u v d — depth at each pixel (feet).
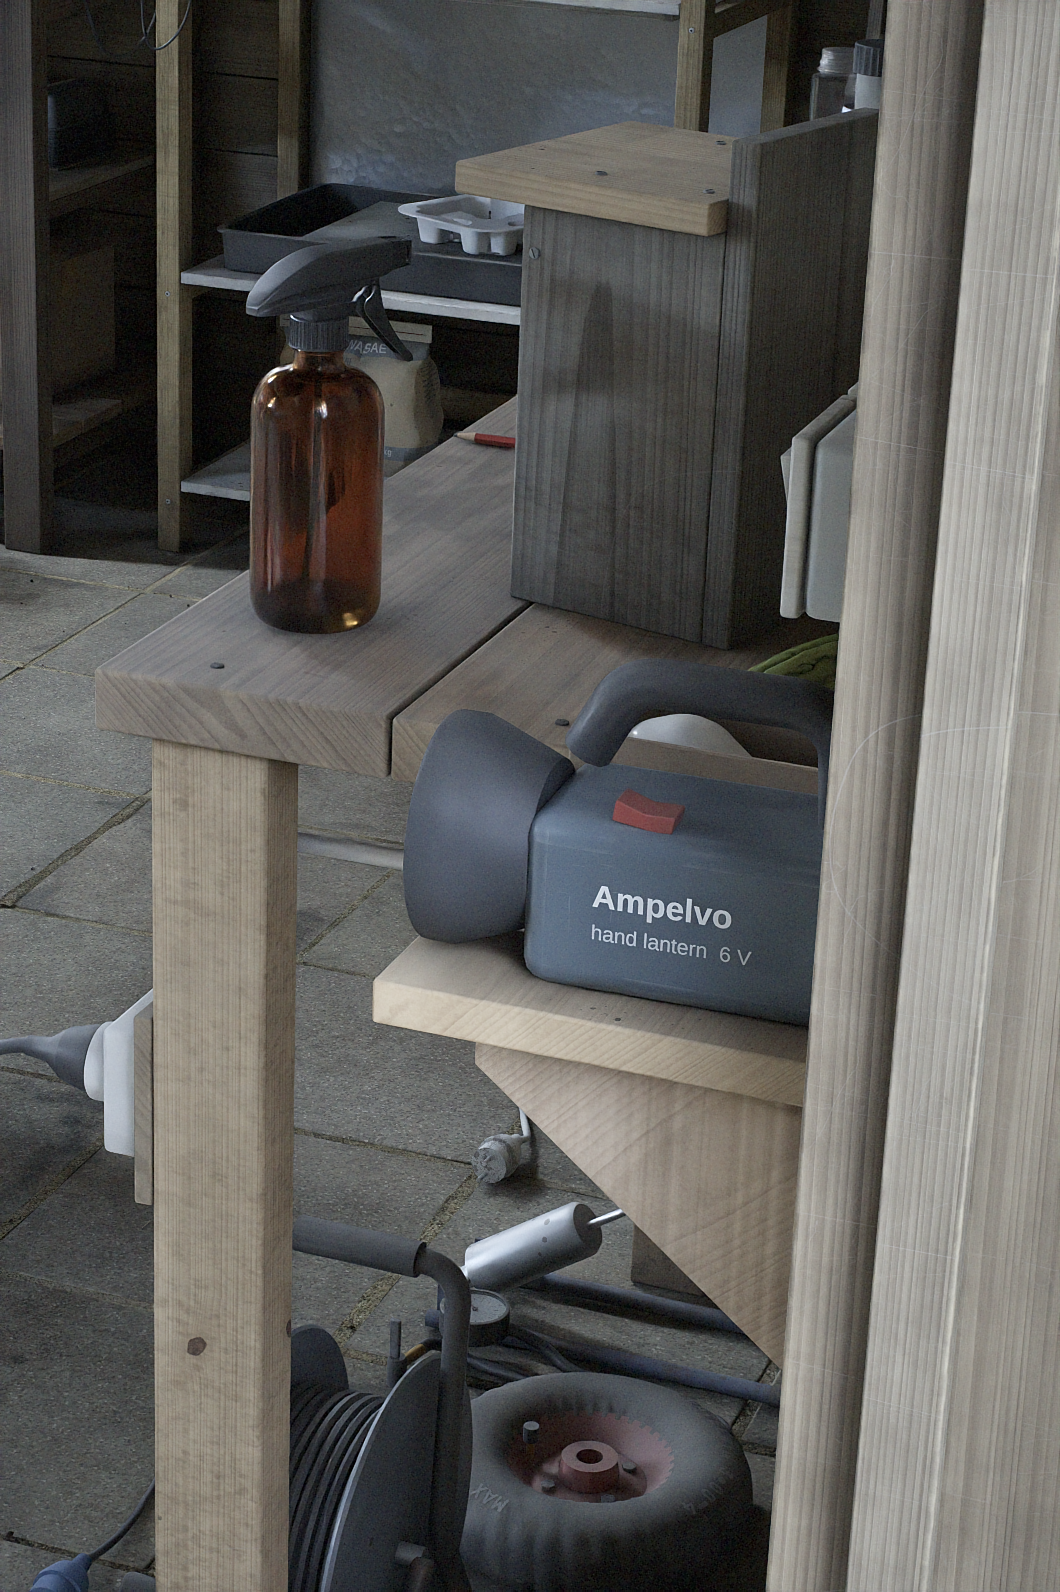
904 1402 4.097
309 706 5.744
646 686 4.432
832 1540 4.251
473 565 6.511
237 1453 6.398
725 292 5.864
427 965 4.592
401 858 6.059
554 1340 9.224
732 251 5.832
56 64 17.051
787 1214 4.515
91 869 12.346
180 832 5.963
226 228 15.517
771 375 5.970
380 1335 9.321
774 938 4.392
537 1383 8.664
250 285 15.376
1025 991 3.895
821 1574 4.274
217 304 17.194
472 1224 9.941
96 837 12.637
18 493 15.804
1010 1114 3.957
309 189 16.377
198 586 15.522
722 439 5.957
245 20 16.602
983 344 3.609
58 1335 9.258
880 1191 4.013
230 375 17.303
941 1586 4.216
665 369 5.983
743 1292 4.582
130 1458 8.702
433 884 4.493
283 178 16.620
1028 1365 4.063
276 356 16.969
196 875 5.982
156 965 6.079
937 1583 4.217
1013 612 3.701
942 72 3.565
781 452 6.072
